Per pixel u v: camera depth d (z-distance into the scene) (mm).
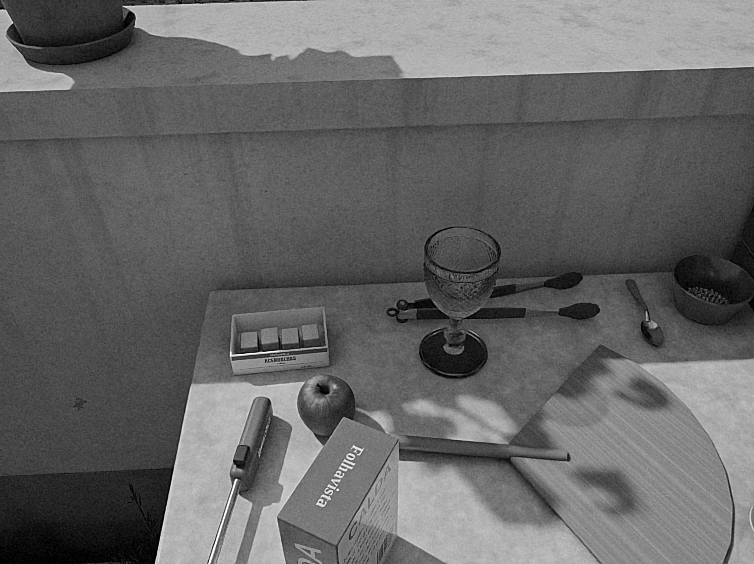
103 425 1198
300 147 864
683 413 801
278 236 952
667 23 901
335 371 864
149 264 973
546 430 778
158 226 931
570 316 922
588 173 909
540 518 708
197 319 1046
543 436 772
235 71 806
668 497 717
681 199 943
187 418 811
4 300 1003
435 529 700
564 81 797
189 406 825
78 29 808
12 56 848
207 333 918
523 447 754
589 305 910
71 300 1009
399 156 879
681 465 747
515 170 900
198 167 875
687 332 907
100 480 1298
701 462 751
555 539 690
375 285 987
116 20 843
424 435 788
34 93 776
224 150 861
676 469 743
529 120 828
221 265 980
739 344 890
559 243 983
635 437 774
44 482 1293
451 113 817
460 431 792
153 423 1201
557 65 807
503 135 866
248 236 949
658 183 924
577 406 805
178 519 713
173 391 1149
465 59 823
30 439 1213
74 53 813
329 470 568
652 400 814
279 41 873
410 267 999
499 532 697
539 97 809
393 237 962
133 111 796
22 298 1002
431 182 906
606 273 1024
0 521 1371
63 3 780
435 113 816
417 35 882
